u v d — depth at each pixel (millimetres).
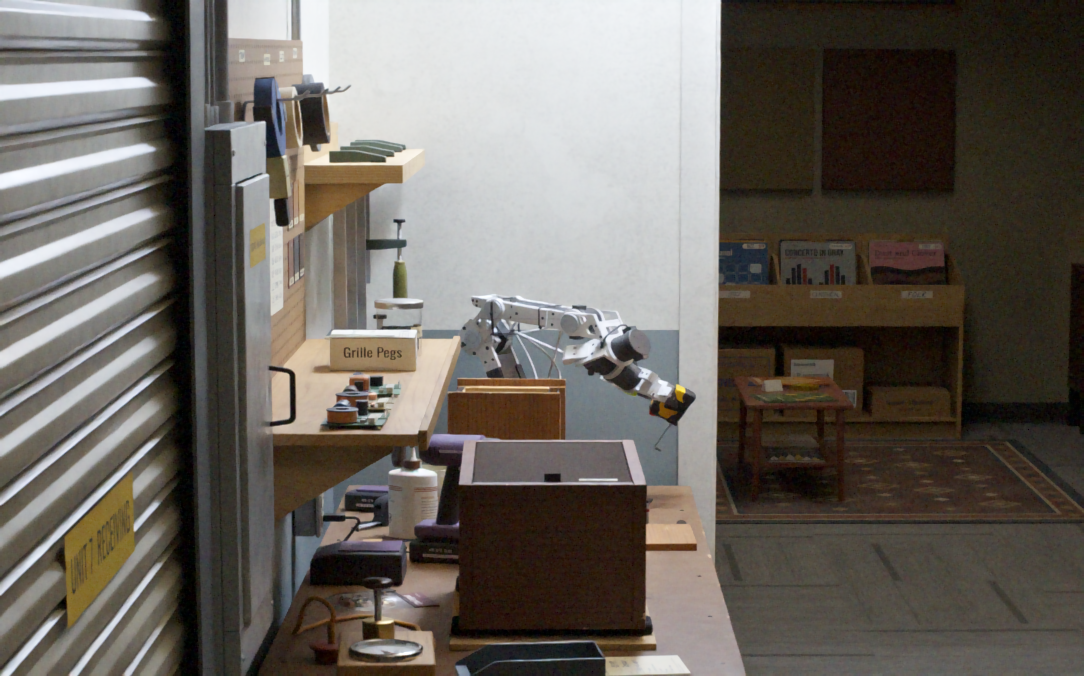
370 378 3683
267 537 3081
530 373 5155
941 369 11181
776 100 10993
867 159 11026
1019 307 11169
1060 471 9909
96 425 2259
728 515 8964
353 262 4676
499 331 5002
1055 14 10977
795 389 9531
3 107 1852
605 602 3745
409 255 5122
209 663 2783
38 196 1983
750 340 11081
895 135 11009
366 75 5070
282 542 4240
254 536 2949
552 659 3397
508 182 5098
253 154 3001
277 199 3462
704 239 5097
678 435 5157
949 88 10976
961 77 11023
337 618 3914
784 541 8506
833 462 9276
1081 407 10842
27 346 1962
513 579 3739
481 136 5085
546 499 3722
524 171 5095
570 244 5115
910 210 11111
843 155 11024
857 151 11021
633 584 3742
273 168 3448
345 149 4641
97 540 2238
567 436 5173
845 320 10684
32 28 1952
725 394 10767
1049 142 11060
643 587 3742
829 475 9808
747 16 10995
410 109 5079
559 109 5075
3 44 1882
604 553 3734
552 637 3768
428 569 4318
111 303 2322
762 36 11007
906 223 11120
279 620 4189
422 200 5105
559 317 4887
